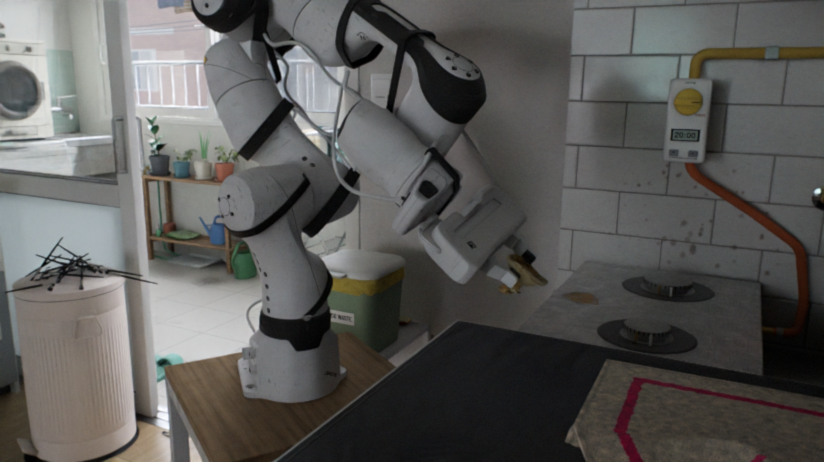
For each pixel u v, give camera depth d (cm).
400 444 67.6
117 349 220.5
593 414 73.5
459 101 87.4
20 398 263.0
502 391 79.7
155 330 336.9
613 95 147.3
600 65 147.3
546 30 152.2
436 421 72.3
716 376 84.6
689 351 102.0
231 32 107.1
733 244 141.9
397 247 181.5
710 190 138.2
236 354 128.9
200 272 441.3
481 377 83.5
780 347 141.6
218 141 451.6
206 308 370.8
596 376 84.1
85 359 211.6
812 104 130.6
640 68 143.7
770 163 135.8
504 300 169.9
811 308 137.5
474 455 65.8
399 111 94.2
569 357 89.9
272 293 107.7
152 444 230.7
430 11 164.1
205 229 453.6
